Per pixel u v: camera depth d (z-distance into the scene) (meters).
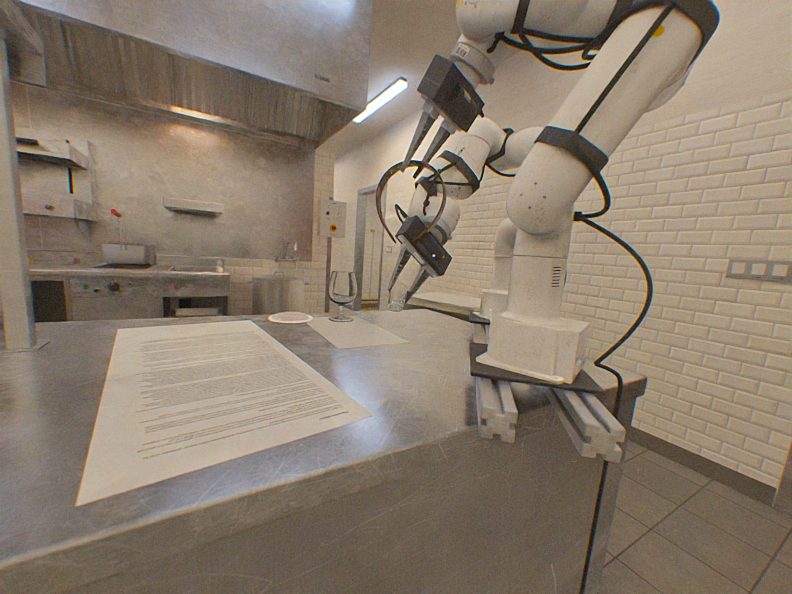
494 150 0.796
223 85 2.370
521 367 0.484
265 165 2.801
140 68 2.136
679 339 1.907
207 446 0.336
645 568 1.226
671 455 1.943
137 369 0.516
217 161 2.623
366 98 2.056
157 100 2.284
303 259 3.099
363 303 6.305
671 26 0.313
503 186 2.986
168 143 2.449
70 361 0.530
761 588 1.179
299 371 0.554
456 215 0.755
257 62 1.732
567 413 0.430
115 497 0.263
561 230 0.475
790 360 1.548
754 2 1.626
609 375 0.644
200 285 2.104
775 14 1.568
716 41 1.747
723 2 1.721
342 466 0.323
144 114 2.353
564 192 0.377
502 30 0.458
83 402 0.406
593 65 0.352
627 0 0.398
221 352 0.621
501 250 0.879
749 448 1.670
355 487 0.335
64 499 0.258
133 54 2.090
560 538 0.606
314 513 0.330
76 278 1.800
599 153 0.354
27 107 2.067
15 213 0.534
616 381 0.613
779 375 1.579
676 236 1.909
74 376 0.477
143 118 2.354
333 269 6.842
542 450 0.524
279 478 0.297
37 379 0.459
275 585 0.321
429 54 2.934
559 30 0.438
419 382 0.543
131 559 0.243
